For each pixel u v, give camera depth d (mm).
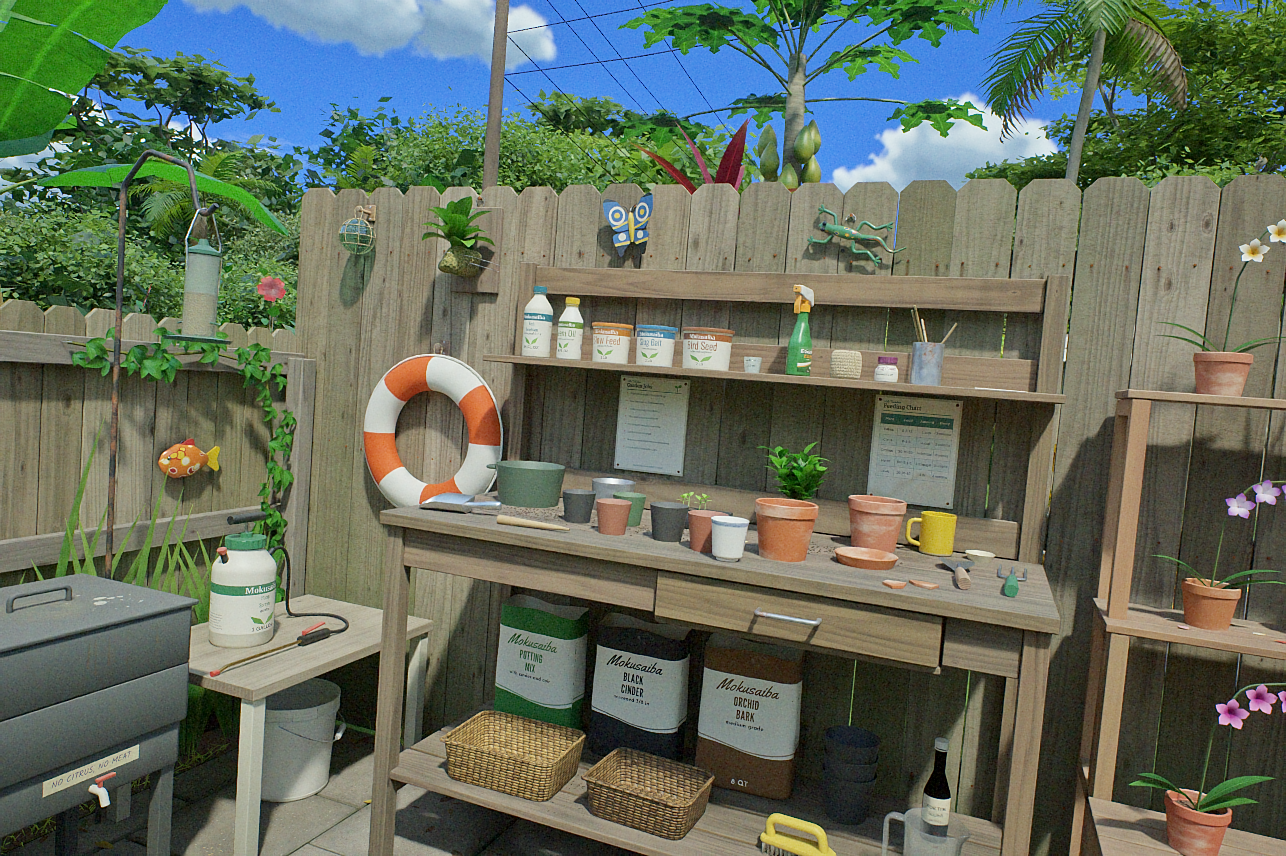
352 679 2882
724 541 1758
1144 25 22748
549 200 2557
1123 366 2004
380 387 2704
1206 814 1525
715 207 2365
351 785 2497
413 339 2751
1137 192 1985
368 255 2811
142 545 2414
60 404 2204
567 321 2349
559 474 2311
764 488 2335
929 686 2187
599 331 2302
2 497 2095
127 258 14821
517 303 2607
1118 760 2031
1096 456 2030
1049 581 2075
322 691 2568
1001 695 2123
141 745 1844
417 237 2735
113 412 2133
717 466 2392
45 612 1756
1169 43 22136
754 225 2326
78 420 2251
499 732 2253
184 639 1908
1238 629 1784
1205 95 27340
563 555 1904
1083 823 1849
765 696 2095
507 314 2620
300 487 2862
